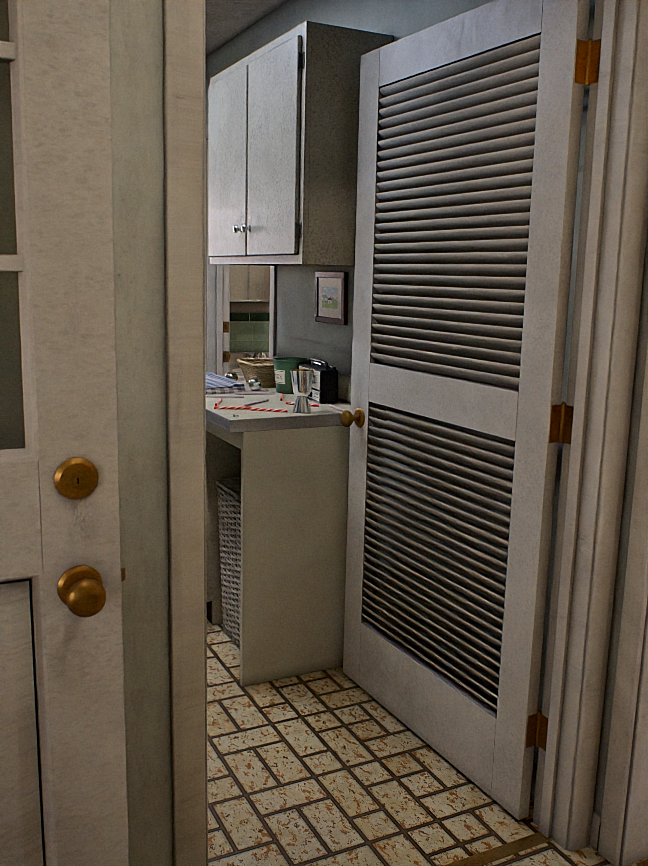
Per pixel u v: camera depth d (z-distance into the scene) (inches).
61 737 48.21
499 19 77.84
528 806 83.70
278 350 142.01
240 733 99.14
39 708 47.96
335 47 100.47
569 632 77.49
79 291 44.31
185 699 58.22
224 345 177.11
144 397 53.74
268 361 140.00
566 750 78.79
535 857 78.73
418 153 91.96
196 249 53.15
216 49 159.58
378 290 100.69
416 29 99.14
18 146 42.08
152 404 54.05
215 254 129.84
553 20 71.87
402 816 84.44
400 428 97.90
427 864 77.52
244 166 116.86
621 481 73.55
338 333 121.97
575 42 69.89
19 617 46.29
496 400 82.07
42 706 47.74
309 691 109.59
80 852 50.00
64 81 42.16
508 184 79.32
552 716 79.66
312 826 82.59
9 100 47.20
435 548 102.52
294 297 134.89
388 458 102.29
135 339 52.82
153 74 50.46
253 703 106.17
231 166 121.37
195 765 59.62
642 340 71.61
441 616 102.25
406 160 93.12
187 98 51.13
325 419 108.73
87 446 45.95
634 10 66.13
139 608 56.11
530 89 75.87
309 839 80.65
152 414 54.17
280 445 106.54
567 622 77.20
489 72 80.33
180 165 51.59
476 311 85.45
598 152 70.01
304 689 110.09
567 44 70.66
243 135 116.49
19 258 43.01
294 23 128.66
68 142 42.76
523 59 75.89
